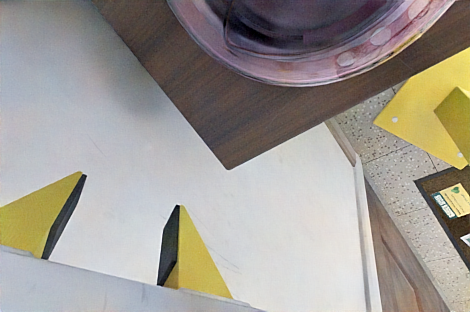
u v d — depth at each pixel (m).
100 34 0.368
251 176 0.510
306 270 0.524
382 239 1.051
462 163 1.078
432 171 1.141
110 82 0.348
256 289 0.398
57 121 0.277
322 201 0.723
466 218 1.197
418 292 1.118
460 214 1.193
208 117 0.312
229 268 0.375
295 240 0.537
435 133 1.050
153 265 0.293
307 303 0.482
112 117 0.329
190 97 0.306
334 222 0.727
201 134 0.326
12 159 0.235
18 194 0.228
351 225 0.819
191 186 0.383
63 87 0.297
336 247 0.672
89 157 0.287
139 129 0.353
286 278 0.465
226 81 0.286
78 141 0.285
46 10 0.320
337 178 0.899
